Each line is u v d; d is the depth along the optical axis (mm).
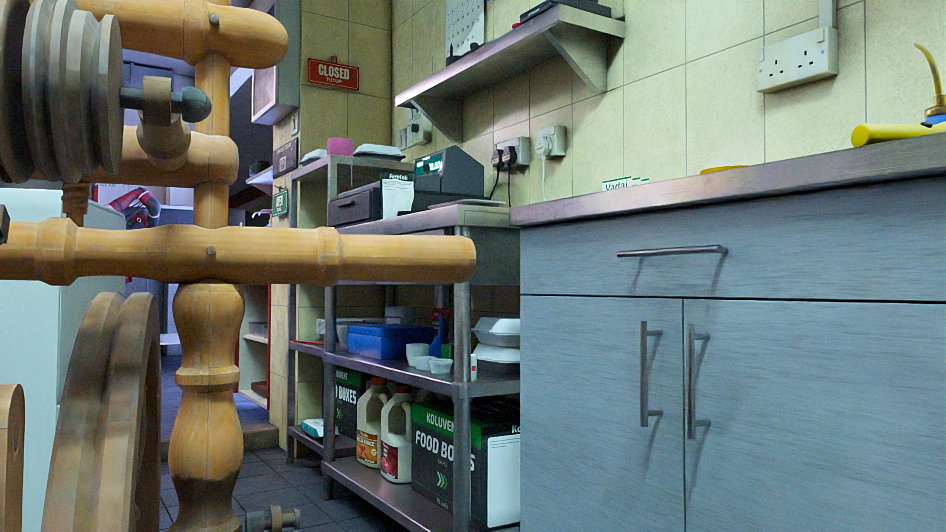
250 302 3555
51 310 1324
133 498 388
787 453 899
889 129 808
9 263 498
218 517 550
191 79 6853
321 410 2711
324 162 2304
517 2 2125
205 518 544
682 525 1045
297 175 2559
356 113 2828
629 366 1147
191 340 546
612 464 1177
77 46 337
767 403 925
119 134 378
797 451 887
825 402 856
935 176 757
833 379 848
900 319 783
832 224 853
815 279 871
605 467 1191
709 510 1003
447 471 1673
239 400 4013
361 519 1963
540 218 1317
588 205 1199
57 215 1332
